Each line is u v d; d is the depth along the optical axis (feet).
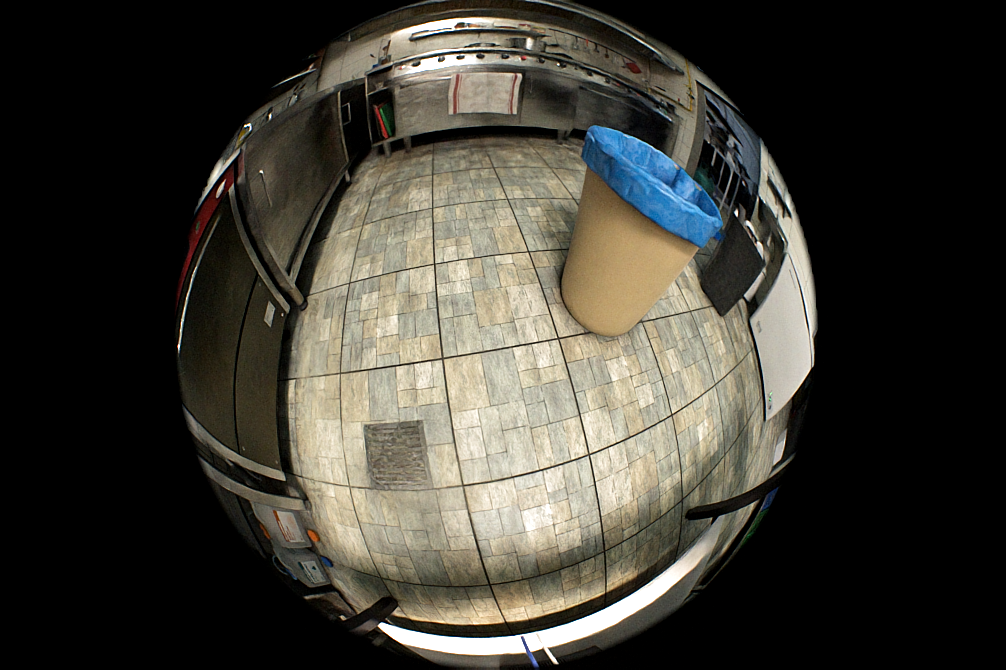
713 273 2.553
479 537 1.586
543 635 0.409
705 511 1.084
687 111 2.490
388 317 2.489
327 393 2.070
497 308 2.580
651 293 1.744
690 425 2.010
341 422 1.963
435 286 2.683
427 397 2.146
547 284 2.747
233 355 0.957
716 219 0.915
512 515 1.699
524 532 1.618
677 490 1.660
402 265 2.810
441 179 3.738
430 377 2.230
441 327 2.460
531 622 0.907
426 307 2.557
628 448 1.957
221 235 0.519
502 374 2.273
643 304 1.895
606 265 1.749
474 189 3.576
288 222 1.870
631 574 1.166
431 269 2.786
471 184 3.651
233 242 0.817
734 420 1.937
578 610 0.955
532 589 1.263
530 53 2.215
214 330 0.622
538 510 1.720
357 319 2.464
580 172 4.149
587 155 1.312
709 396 2.155
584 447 1.981
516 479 1.854
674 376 2.290
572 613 0.933
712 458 1.751
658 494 1.685
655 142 4.555
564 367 2.322
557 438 2.022
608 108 3.822
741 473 1.403
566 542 1.548
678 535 1.306
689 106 2.105
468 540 1.565
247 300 1.251
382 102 3.482
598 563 1.371
